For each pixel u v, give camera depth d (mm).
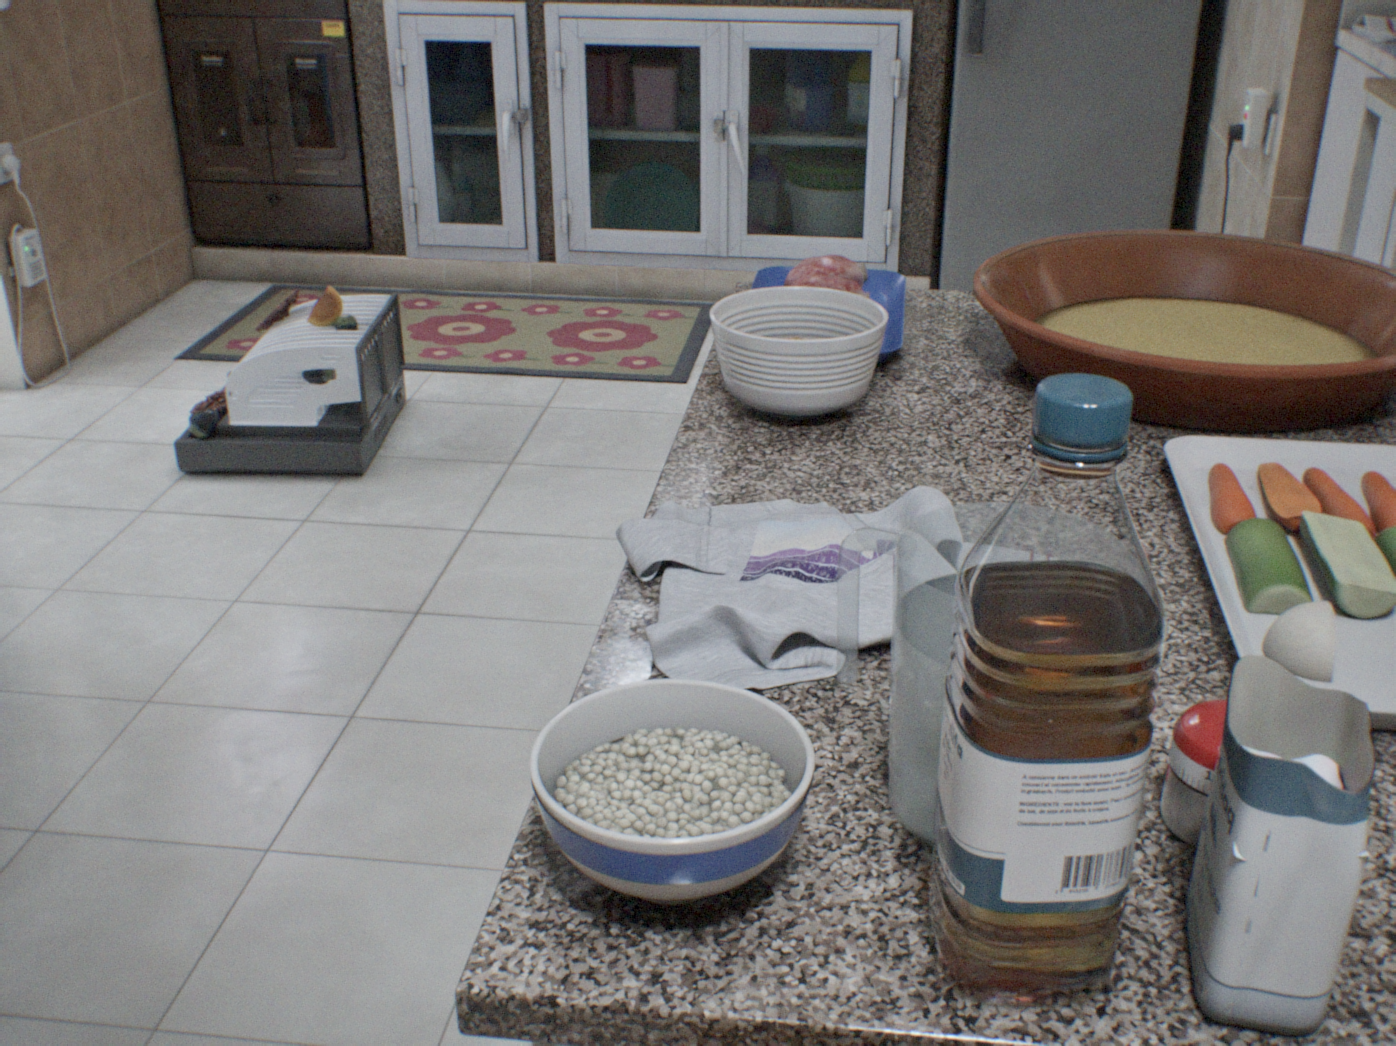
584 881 730
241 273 4350
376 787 2140
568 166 4085
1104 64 3657
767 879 732
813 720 858
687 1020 653
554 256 4231
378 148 4154
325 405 3188
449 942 1851
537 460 3196
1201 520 1090
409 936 1861
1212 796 654
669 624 900
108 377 3639
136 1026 1723
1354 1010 655
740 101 3950
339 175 4194
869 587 938
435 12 3953
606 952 685
